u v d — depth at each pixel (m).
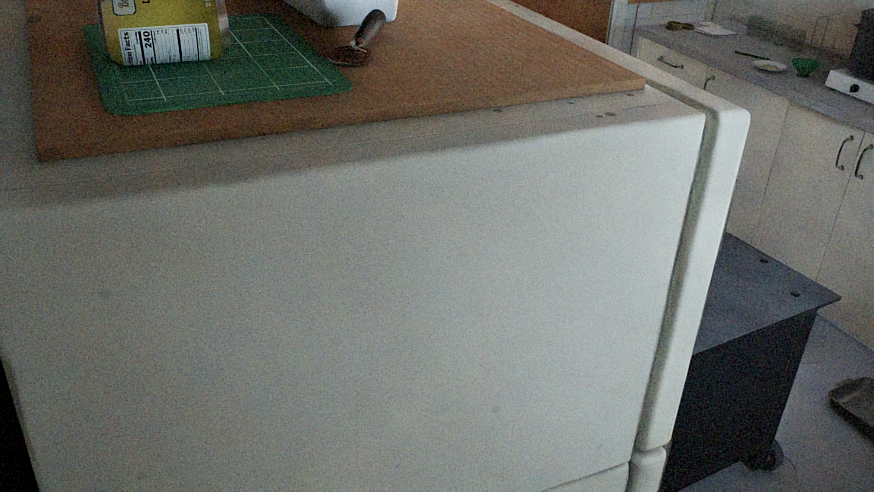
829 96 3.242
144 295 0.606
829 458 2.722
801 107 3.312
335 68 0.793
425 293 0.724
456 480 0.868
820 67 3.601
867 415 2.921
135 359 0.629
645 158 0.761
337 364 0.719
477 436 0.848
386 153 0.650
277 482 0.756
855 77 3.230
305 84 0.746
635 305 0.857
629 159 0.752
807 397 2.999
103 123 0.648
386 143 0.668
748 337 2.182
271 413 0.713
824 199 3.288
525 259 0.756
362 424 0.768
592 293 0.819
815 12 3.848
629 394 0.928
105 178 0.587
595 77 0.813
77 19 0.917
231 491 0.737
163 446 0.680
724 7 4.365
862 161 3.097
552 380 0.857
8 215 0.537
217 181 0.592
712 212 0.838
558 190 0.733
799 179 3.386
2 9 0.987
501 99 0.756
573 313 0.821
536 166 0.709
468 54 0.864
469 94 0.750
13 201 0.549
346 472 0.789
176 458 0.692
